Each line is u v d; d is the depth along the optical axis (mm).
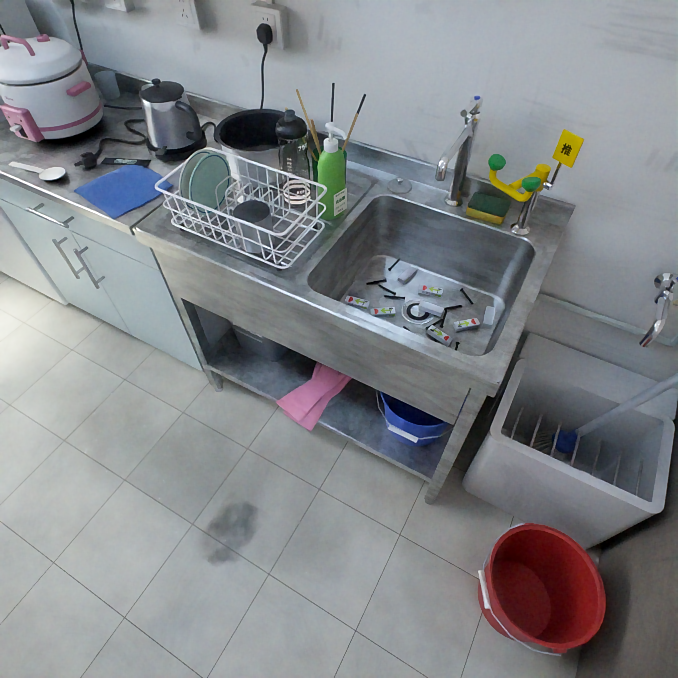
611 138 976
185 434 1681
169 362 1875
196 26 1248
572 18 868
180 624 1322
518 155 1098
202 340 1534
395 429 1342
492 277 1245
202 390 1794
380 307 1257
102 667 1262
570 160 936
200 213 1106
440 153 1194
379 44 1077
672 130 913
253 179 1151
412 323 1222
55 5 1497
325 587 1379
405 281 1306
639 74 877
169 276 1248
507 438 1236
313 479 1579
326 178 1079
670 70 851
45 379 1826
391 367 1021
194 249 1098
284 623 1323
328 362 1147
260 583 1386
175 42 1363
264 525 1487
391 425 1350
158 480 1578
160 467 1606
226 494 1548
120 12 1386
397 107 1164
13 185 1391
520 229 1122
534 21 900
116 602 1356
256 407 1748
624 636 1098
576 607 1213
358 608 1345
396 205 1243
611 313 1277
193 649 1286
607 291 1236
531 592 1364
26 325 1994
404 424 1307
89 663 1267
